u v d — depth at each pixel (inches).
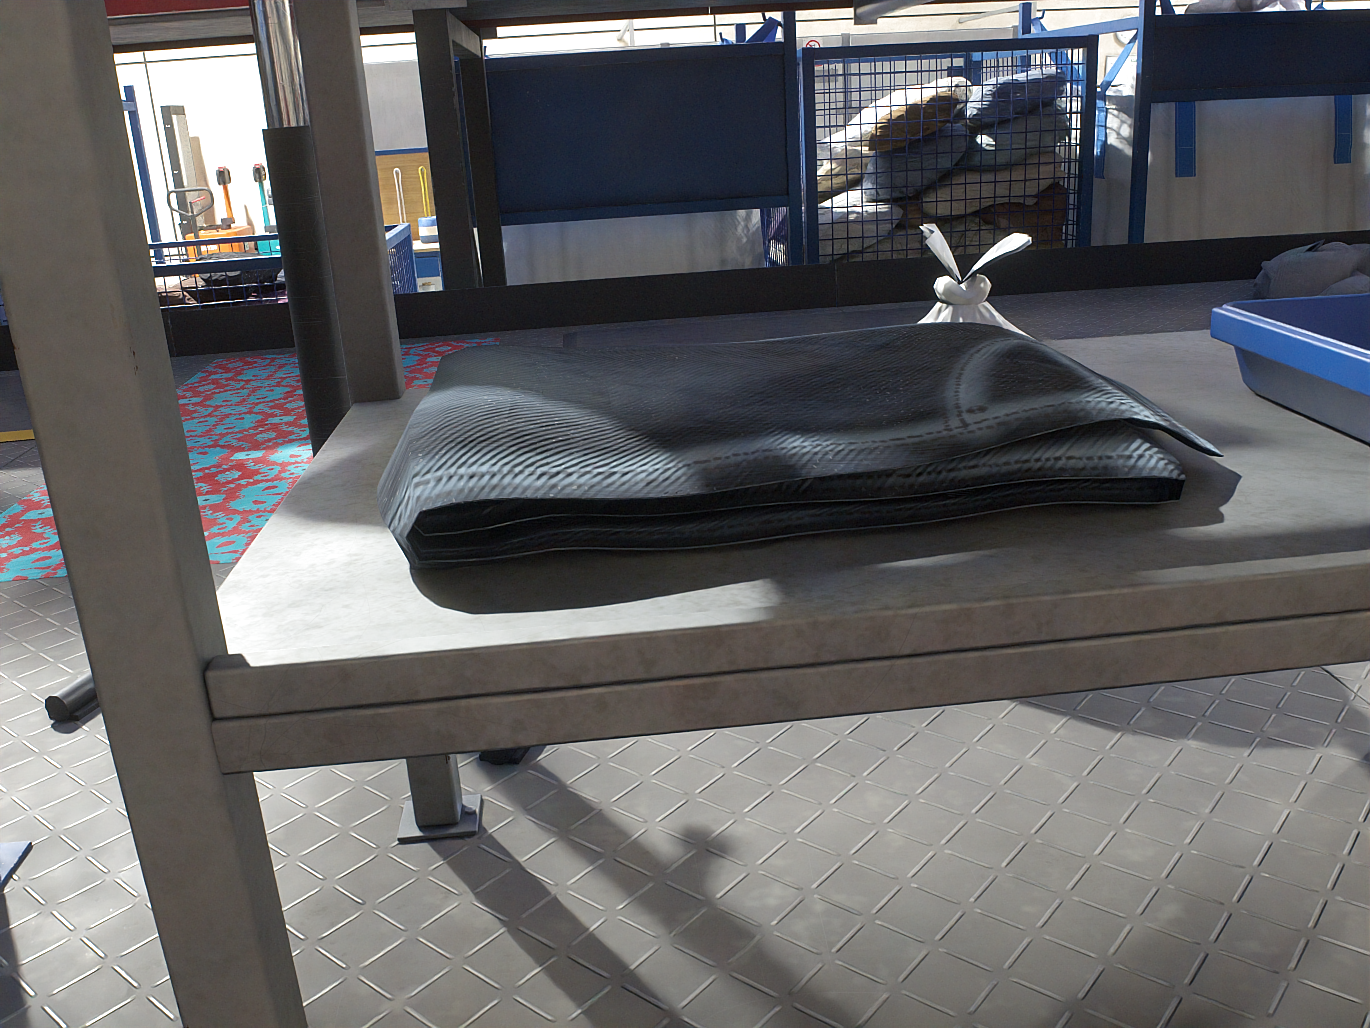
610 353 22.51
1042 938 26.30
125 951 27.53
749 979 25.64
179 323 101.76
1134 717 35.24
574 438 17.52
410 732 13.34
